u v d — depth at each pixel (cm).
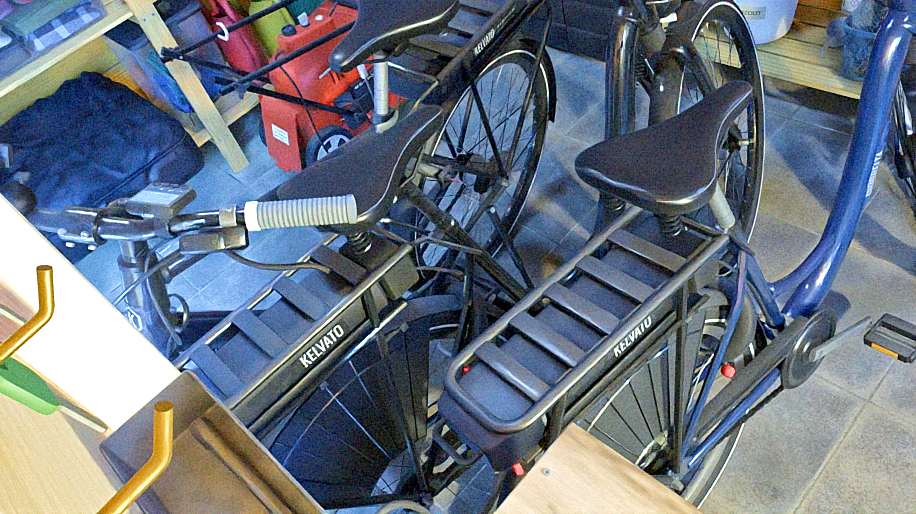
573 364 92.3
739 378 130.3
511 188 232.2
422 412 124.6
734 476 155.6
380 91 133.2
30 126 244.4
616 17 130.9
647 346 100.4
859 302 175.8
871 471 149.7
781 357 134.1
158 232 83.9
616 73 134.4
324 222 84.2
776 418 161.8
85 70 269.0
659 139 97.5
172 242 255.4
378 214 96.4
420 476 125.0
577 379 90.6
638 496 68.3
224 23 257.4
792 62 211.2
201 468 36.2
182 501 35.2
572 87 259.6
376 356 114.3
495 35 151.4
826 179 203.6
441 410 96.7
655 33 136.4
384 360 109.7
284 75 236.7
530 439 92.8
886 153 204.9
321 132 243.4
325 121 247.3
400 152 103.4
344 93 253.0
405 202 155.9
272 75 242.4
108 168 230.6
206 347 103.2
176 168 242.6
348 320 104.4
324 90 239.4
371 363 114.1
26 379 19.7
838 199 138.5
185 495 35.3
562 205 221.7
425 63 142.0
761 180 198.4
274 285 108.9
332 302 104.1
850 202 136.9
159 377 54.6
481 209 179.9
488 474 169.2
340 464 115.9
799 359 140.2
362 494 121.0
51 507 21.8
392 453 122.5
